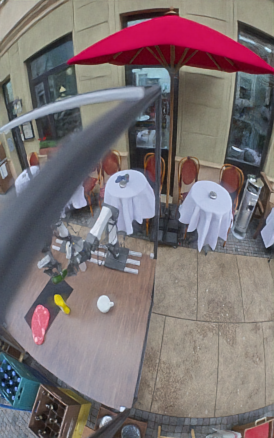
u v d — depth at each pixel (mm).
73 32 1732
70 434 622
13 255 66
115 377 742
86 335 914
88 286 1169
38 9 1343
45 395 751
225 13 1163
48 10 1427
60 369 732
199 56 1499
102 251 1399
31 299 1044
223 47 636
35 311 963
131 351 855
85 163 138
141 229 2593
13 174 3986
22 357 1094
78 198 2566
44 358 757
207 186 2098
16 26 1453
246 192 2075
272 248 2041
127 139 2764
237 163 2401
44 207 91
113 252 1207
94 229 954
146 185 2176
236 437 500
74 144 121
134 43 735
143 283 1183
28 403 650
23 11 1358
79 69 2110
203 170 2554
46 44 1849
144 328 955
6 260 56
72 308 1039
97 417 900
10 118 3318
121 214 2212
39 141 3187
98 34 1741
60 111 8815
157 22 877
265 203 1993
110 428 257
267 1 727
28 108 2664
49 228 90
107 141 173
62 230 1230
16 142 3780
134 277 1221
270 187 1839
